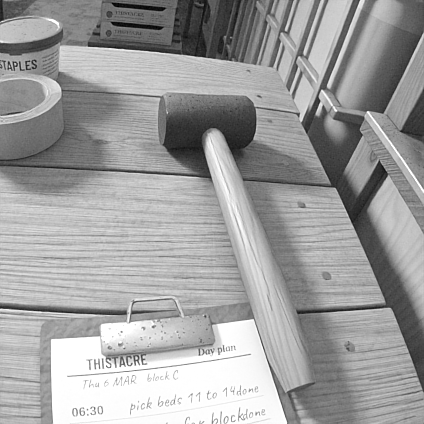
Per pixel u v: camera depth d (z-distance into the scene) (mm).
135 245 306
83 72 498
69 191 333
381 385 254
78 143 384
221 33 1483
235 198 315
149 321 250
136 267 291
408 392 253
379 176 489
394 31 479
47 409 197
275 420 221
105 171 362
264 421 219
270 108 522
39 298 252
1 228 287
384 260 474
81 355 227
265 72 613
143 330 244
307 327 282
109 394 213
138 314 259
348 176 542
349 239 362
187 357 242
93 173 356
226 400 226
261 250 280
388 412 239
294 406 234
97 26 2339
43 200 319
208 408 220
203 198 362
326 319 290
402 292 431
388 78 531
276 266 276
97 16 2852
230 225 305
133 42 2192
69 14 2807
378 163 471
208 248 319
